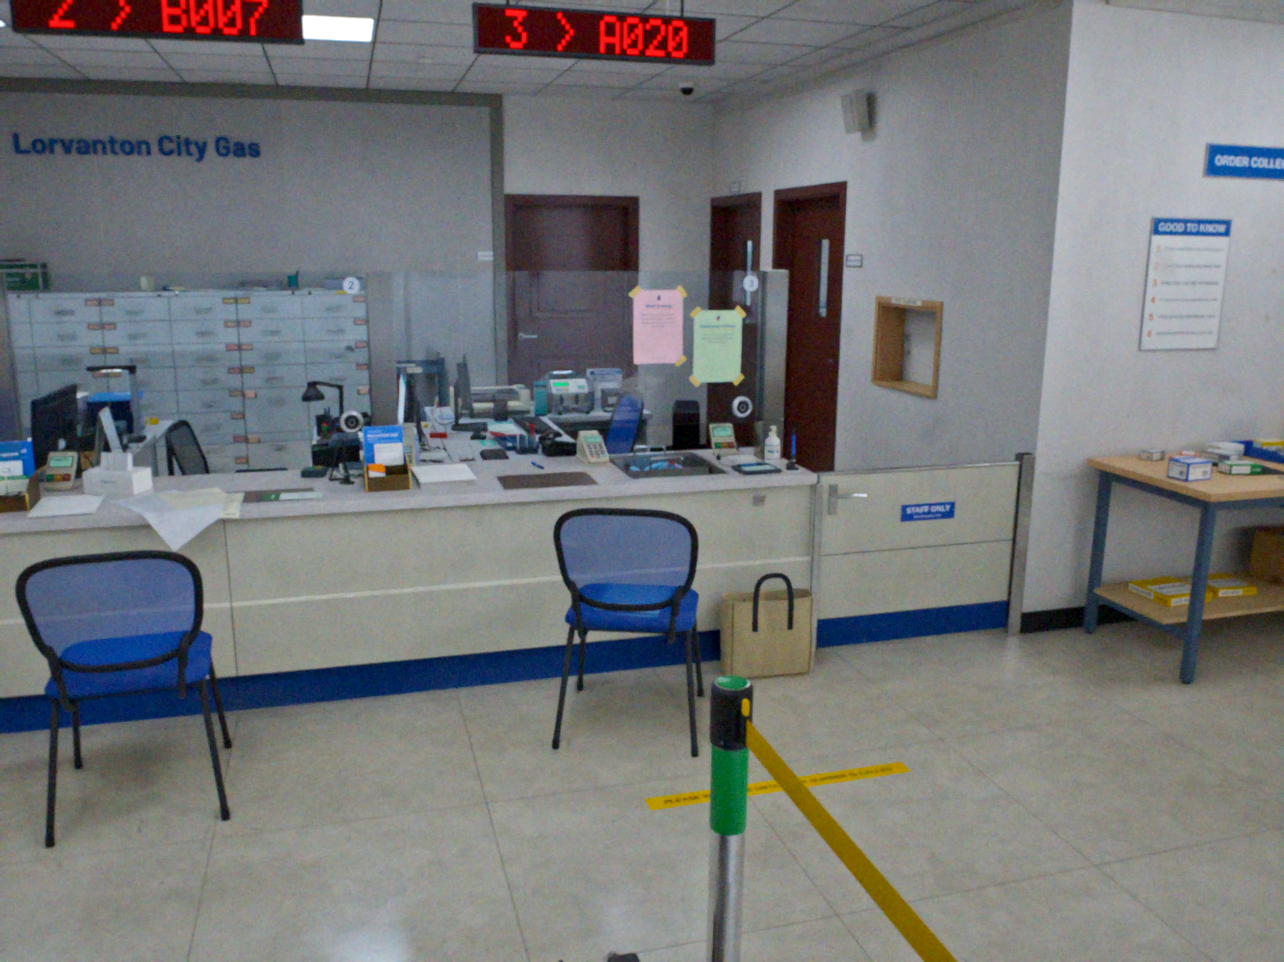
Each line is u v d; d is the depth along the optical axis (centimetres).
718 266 822.1
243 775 334.0
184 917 262.0
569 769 340.3
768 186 706.8
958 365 498.9
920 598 446.0
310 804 317.1
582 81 693.7
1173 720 376.5
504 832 303.0
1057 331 435.1
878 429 578.4
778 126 685.2
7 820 305.0
